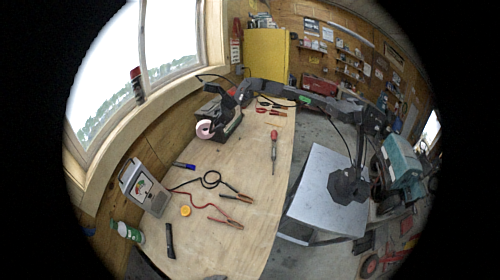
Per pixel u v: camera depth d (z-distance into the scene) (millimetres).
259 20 765
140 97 314
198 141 707
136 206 308
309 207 423
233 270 240
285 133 741
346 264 454
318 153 633
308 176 533
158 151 478
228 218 379
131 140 292
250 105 1019
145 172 295
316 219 379
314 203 433
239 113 769
